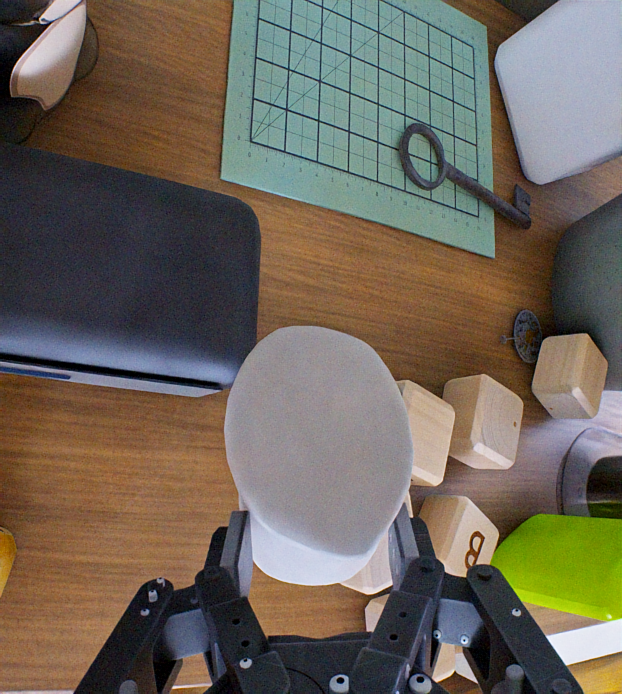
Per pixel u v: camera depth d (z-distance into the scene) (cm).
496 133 50.4
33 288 25.9
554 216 53.0
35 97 29.2
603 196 57.2
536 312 50.4
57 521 31.3
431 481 38.1
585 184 55.9
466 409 41.4
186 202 29.8
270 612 36.5
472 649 18.6
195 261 29.6
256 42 39.8
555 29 44.5
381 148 43.9
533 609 47.1
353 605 39.3
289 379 23.1
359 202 42.4
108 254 27.6
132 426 33.8
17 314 25.5
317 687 15.1
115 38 35.5
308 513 21.1
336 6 43.4
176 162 36.6
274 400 22.7
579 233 50.0
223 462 36.1
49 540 31.0
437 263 45.6
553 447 49.9
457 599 18.4
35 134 32.7
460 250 46.9
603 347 47.2
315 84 41.7
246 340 30.7
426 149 46.0
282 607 36.9
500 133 50.7
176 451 34.9
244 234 31.1
